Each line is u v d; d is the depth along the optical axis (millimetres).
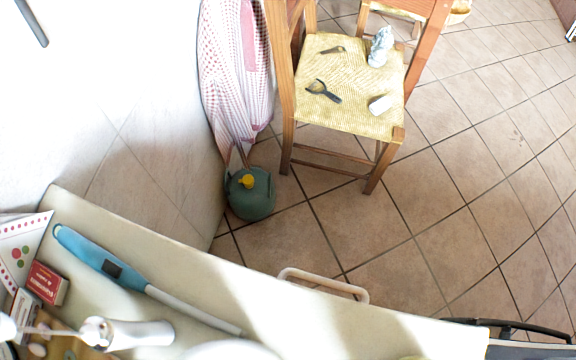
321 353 285
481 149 1436
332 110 976
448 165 1394
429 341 285
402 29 1805
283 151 1189
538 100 1613
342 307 305
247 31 751
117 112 484
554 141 1479
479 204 1309
